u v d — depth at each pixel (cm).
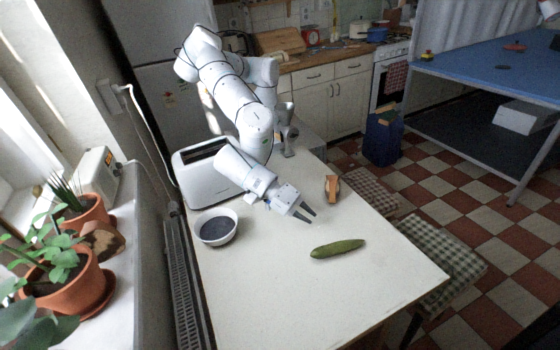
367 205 88.9
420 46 206.5
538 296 129.8
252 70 117.8
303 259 74.7
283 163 113.7
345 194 94.3
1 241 29.7
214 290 69.8
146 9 133.5
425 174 211.0
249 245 80.5
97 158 79.3
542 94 140.7
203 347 70.8
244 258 76.9
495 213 173.1
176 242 100.9
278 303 65.3
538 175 197.5
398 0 261.0
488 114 233.2
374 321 59.9
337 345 56.8
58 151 84.6
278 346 57.8
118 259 62.7
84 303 50.0
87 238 57.4
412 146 244.5
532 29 250.1
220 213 87.0
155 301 73.6
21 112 72.7
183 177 85.0
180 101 164.9
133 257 62.7
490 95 263.2
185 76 88.7
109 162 83.5
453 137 209.5
